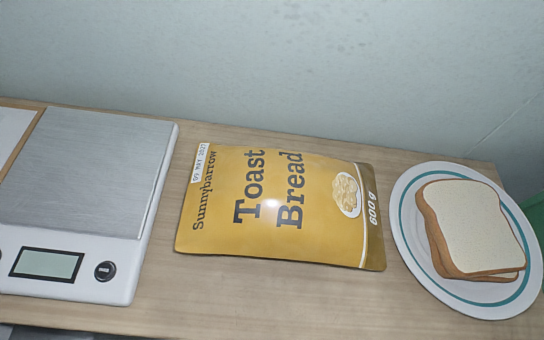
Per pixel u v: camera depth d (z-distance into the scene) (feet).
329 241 0.874
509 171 1.511
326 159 1.013
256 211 0.854
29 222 0.899
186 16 0.908
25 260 0.851
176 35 0.966
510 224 1.209
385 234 1.145
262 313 0.938
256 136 1.300
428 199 1.114
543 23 0.850
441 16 0.859
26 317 0.834
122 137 1.108
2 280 0.820
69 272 0.853
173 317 0.895
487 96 1.103
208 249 0.878
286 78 1.096
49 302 0.863
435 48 0.950
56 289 0.830
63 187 0.974
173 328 0.879
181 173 1.155
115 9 0.896
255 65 1.054
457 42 0.926
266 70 1.070
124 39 0.986
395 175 1.300
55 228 0.903
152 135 1.132
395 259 1.097
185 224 0.906
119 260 0.899
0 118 1.148
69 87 1.183
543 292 1.226
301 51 0.995
